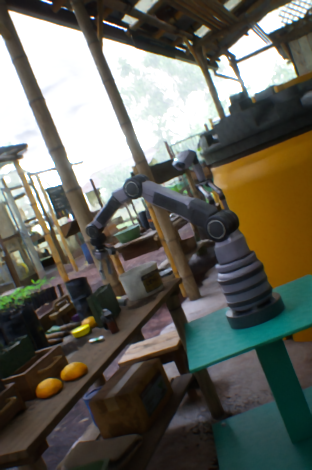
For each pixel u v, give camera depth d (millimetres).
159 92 31170
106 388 2197
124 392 2072
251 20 7827
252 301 1873
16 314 1936
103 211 2146
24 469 1260
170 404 2218
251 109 2622
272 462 1902
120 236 5044
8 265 10858
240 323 1888
